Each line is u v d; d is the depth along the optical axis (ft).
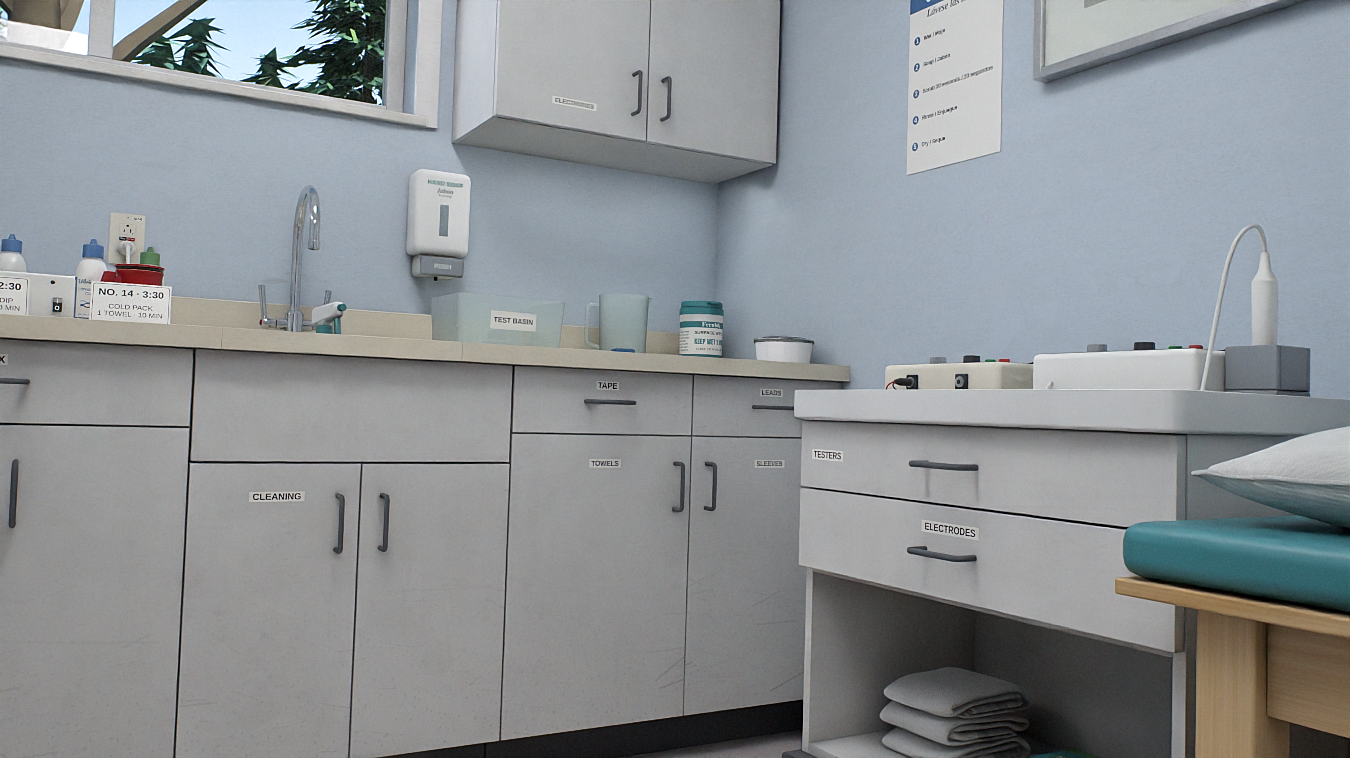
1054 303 6.727
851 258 8.493
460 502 6.891
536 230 9.321
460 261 8.627
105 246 7.637
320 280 8.387
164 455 6.024
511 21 8.120
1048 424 4.579
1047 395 4.590
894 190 8.087
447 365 6.873
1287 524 3.595
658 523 7.626
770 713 8.420
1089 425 4.396
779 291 9.328
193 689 6.075
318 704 6.419
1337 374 5.214
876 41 8.354
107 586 5.868
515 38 8.133
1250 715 3.220
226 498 6.184
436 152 8.882
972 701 5.756
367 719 6.564
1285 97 5.505
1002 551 4.841
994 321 7.154
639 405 7.568
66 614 5.767
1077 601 4.475
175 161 7.879
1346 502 3.184
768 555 8.103
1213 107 5.851
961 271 7.441
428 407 6.804
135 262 7.717
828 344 8.695
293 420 6.386
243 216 8.109
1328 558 2.959
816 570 6.116
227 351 6.209
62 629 5.756
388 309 8.653
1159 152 6.128
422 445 6.779
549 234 9.382
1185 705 4.100
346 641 6.510
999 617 6.615
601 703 7.370
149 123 7.797
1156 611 4.154
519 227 9.241
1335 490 3.199
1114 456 4.352
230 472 6.197
